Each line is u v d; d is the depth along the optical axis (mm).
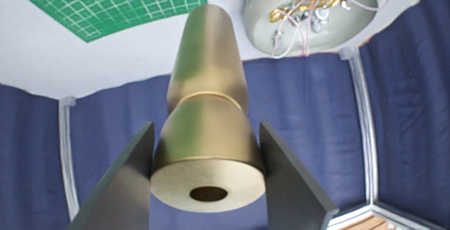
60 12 236
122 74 587
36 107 513
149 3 302
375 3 255
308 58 670
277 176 82
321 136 644
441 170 278
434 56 285
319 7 333
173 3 318
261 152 109
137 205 74
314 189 53
